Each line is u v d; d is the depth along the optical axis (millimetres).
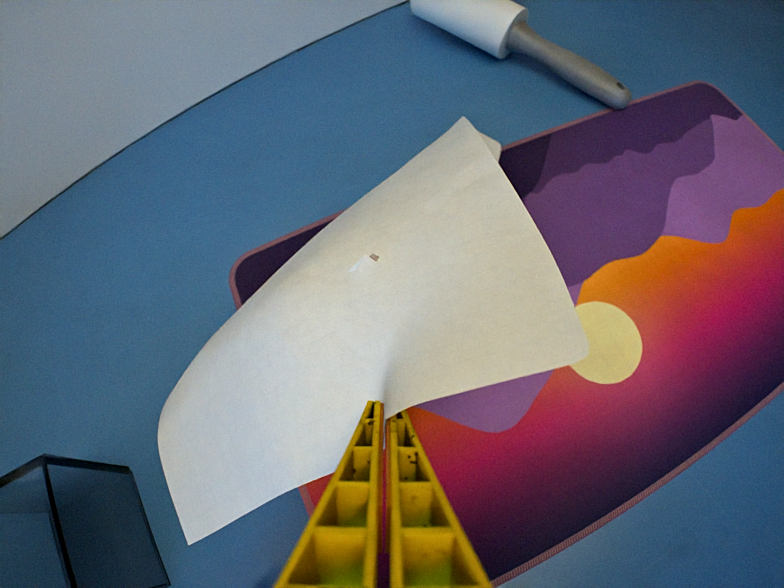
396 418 120
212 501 176
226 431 170
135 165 356
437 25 374
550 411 242
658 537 208
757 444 221
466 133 212
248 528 228
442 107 352
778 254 271
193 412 191
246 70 388
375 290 152
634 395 241
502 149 326
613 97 325
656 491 219
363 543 76
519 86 358
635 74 361
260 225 314
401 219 170
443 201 169
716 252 276
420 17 380
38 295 307
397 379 125
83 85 298
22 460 250
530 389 249
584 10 410
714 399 235
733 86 352
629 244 284
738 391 235
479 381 106
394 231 165
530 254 133
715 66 366
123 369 274
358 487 90
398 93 363
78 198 347
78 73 288
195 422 188
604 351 254
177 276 302
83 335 288
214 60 359
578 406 242
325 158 337
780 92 348
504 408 245
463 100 354
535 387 249
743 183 300
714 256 275
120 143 361
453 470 233
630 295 268
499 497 225
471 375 109
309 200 320
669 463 223
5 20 227
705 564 198
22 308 303
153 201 335
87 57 284
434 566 79
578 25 397
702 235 282
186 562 221
